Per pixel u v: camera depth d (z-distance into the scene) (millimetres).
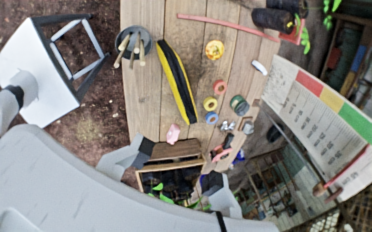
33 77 418
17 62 364
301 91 406
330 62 1200
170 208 58
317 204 1436
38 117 536
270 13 325
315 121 336
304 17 272
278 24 312
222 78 598
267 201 3169
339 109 226
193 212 60
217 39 492
